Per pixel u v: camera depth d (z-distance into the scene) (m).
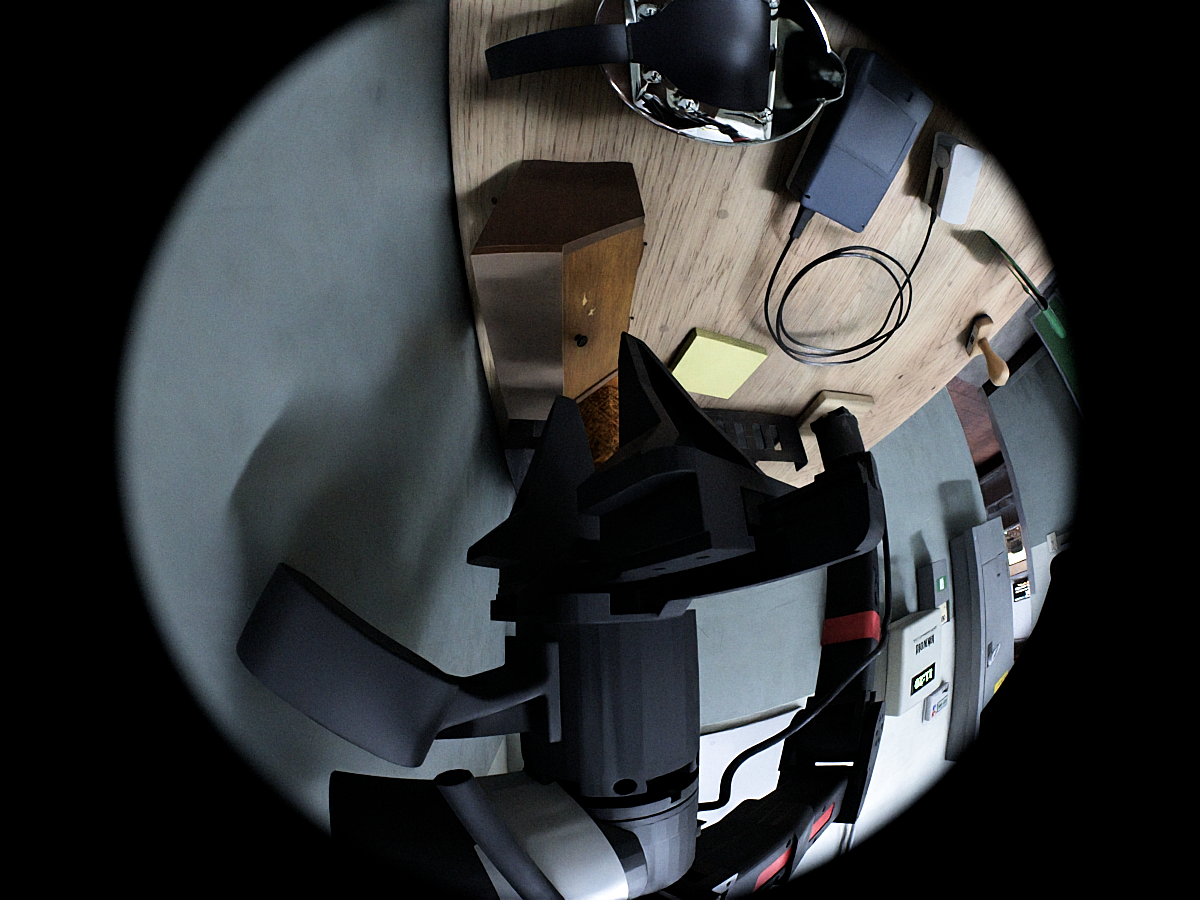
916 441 0.862
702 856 0.065
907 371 0.310
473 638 0.316
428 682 0.051
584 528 0.154
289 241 0.061
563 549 0.107
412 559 0.182
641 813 0.051
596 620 0.073
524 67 0.064
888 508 0.729
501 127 0.139
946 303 0.207
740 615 0.588
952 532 0.711
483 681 0.075
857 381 0.339
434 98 0.106
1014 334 0.873
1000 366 0.183
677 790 0.059
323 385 0.097
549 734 0.065
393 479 0.162
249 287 0.050
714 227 0.203
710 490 0.063
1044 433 0.772
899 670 0.419
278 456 0.073
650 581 0.089
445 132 0.137
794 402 0.385
